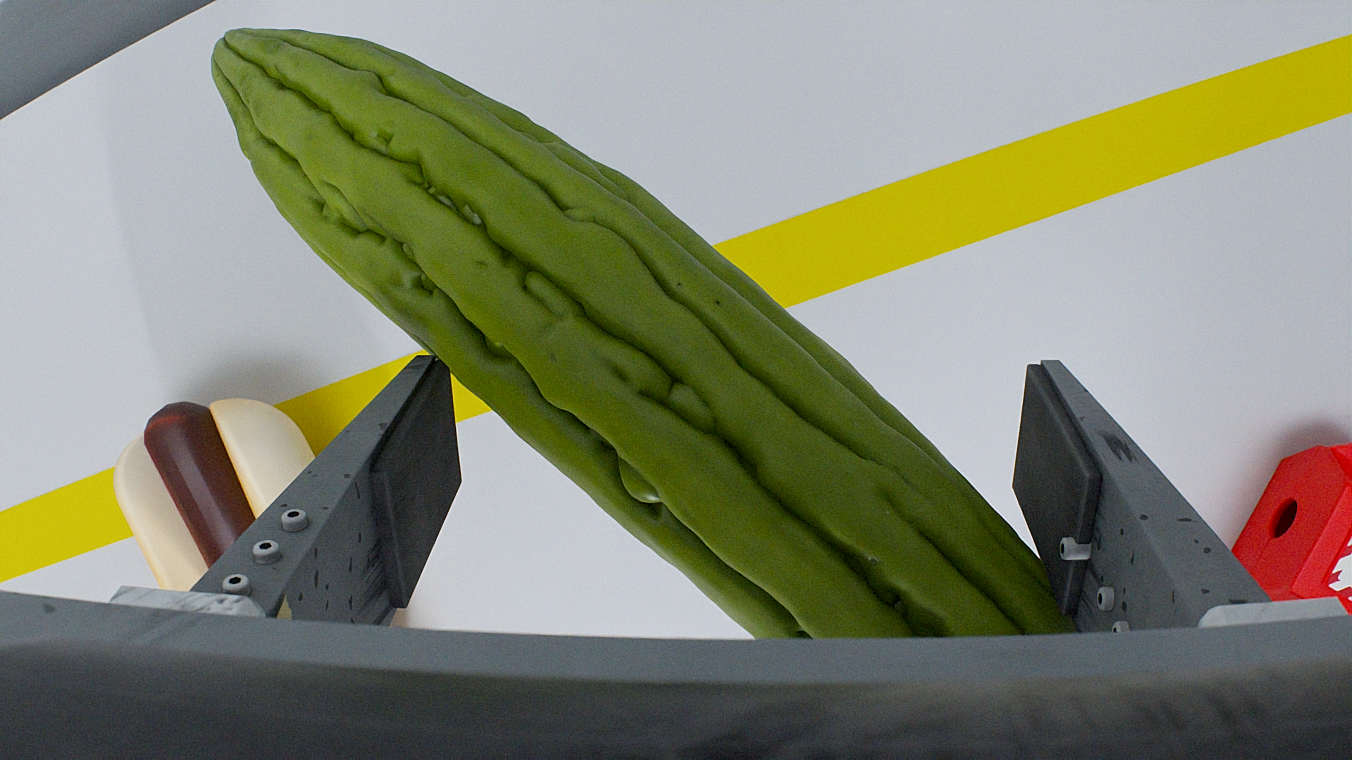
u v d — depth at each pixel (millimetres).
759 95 325
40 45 416
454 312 147
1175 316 318
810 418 138
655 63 327
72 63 450
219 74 178
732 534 135
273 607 99
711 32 325
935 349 326
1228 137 312
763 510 134
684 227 151
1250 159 312
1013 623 132
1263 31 308
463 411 341
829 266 327
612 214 146
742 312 142
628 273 140
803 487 133
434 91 155
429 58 333
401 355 341
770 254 328
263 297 344
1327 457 287
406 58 167
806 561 133
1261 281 314
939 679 67
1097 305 320
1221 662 65
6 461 359
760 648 70
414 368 153
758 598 139
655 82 328
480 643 72
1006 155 319
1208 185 314
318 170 153
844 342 329
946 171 322
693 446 135
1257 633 68
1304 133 309
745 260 329
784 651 70
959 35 318
